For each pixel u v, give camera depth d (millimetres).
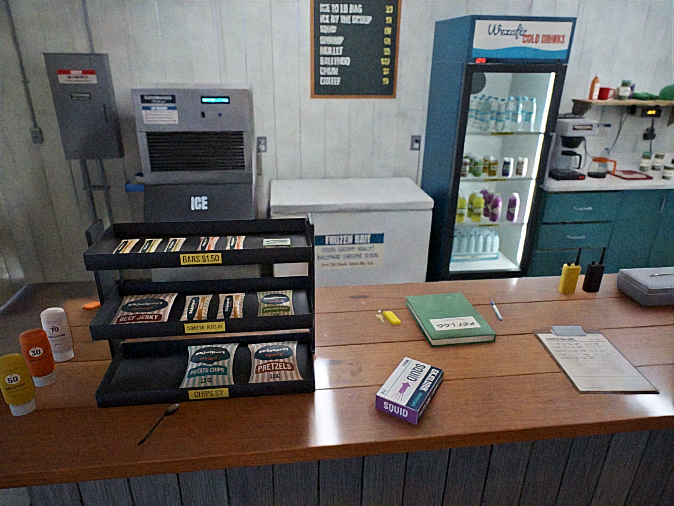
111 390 1241
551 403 1225
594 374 1331
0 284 3383
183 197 2907
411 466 1482
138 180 3127
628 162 3958
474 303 1713
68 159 3298
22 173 3408
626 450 1580
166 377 1294
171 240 1294
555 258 3549
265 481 1429
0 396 1224
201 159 2939
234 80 3340
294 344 1406
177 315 1274
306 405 1207
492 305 1689
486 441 1142
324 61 3346
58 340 1333
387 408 1177
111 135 3270
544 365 1376
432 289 1811
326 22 3248
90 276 3783
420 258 3300
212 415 1169
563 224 3443
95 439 1092
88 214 3584
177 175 2932
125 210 3609
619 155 3923
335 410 1191
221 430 1123
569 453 1555
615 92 3609
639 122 3851
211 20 3175
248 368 1335
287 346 1370
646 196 3434
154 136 2823
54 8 3036
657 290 1678
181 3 3114
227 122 2845
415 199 3133
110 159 3447
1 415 1160
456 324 1521
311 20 3232
